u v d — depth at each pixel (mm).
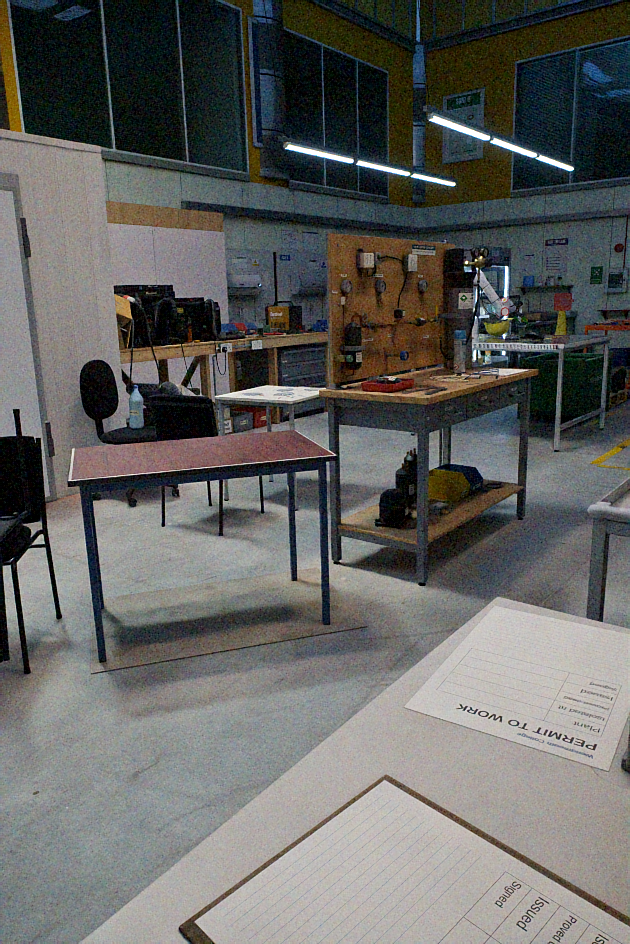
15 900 1630
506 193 13156
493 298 6263
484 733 717
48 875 1699
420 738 712
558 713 746
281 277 11221
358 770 667
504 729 722
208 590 3327
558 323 10594
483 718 741
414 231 14160
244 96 10205
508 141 9374
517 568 3501
